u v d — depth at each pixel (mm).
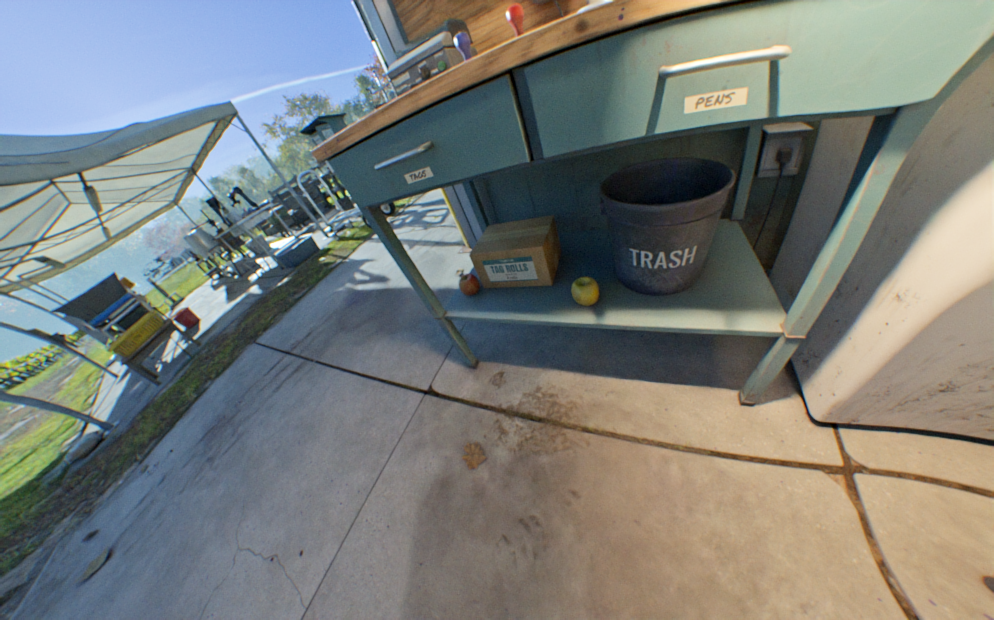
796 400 616
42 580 903
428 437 920
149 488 1152
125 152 1956
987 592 306
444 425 937
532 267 793
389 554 671
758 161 653
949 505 361
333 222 3535
